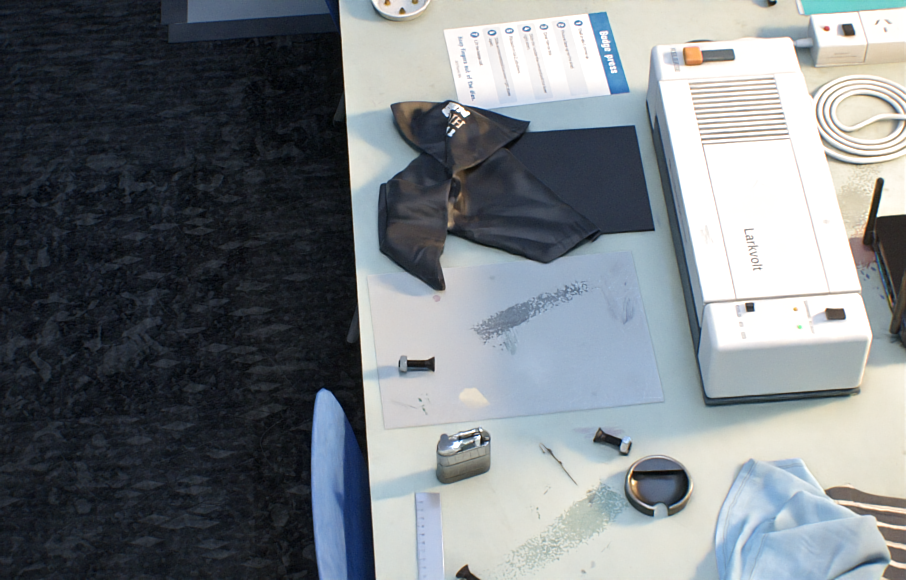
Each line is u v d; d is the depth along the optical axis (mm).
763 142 2268
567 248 2302
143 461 2968
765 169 2241
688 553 2048
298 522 2893
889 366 2193
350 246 3224
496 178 2364
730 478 2105
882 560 2018
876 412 2154
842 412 2155
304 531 2882
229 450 2976
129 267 3209
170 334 3119
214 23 3562
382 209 2352
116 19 3581
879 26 2480
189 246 3233
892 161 2386
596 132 2423
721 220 2195
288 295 3163
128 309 3154
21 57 3526
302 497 2920
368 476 2244
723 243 2174
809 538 2032
